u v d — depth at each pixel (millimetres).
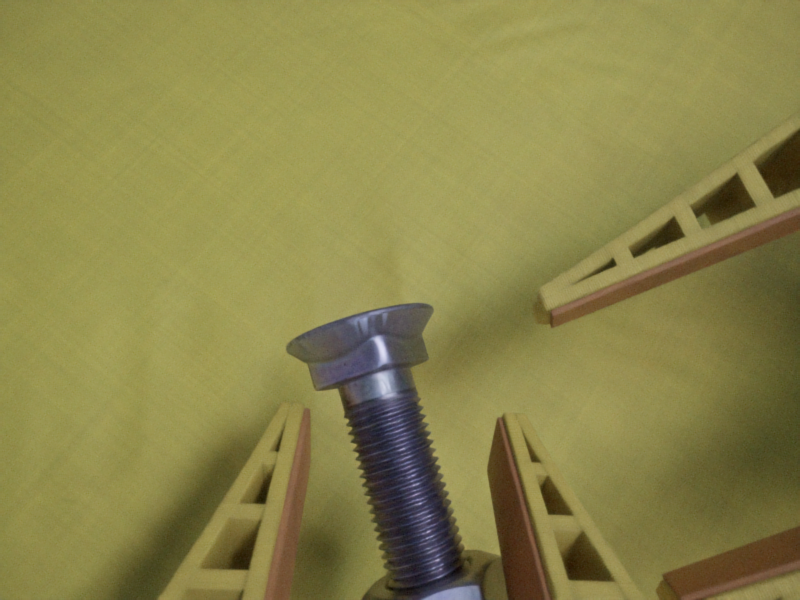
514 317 184
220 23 207
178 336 174
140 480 161
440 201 194
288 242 185
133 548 156
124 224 182
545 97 210
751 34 227
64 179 185
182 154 191
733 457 177
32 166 185
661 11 226
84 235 180
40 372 167
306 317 179
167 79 199
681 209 91
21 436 162
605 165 204
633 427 177
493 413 175
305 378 173
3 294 173
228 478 163
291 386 172
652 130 210
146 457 163
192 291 178
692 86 217
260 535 76
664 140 209
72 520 157
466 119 204
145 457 163
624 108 212
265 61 204
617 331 186
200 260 181
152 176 188
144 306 175
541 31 219
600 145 206
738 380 184
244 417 168
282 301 179
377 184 194
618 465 173
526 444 98
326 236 187
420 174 196
